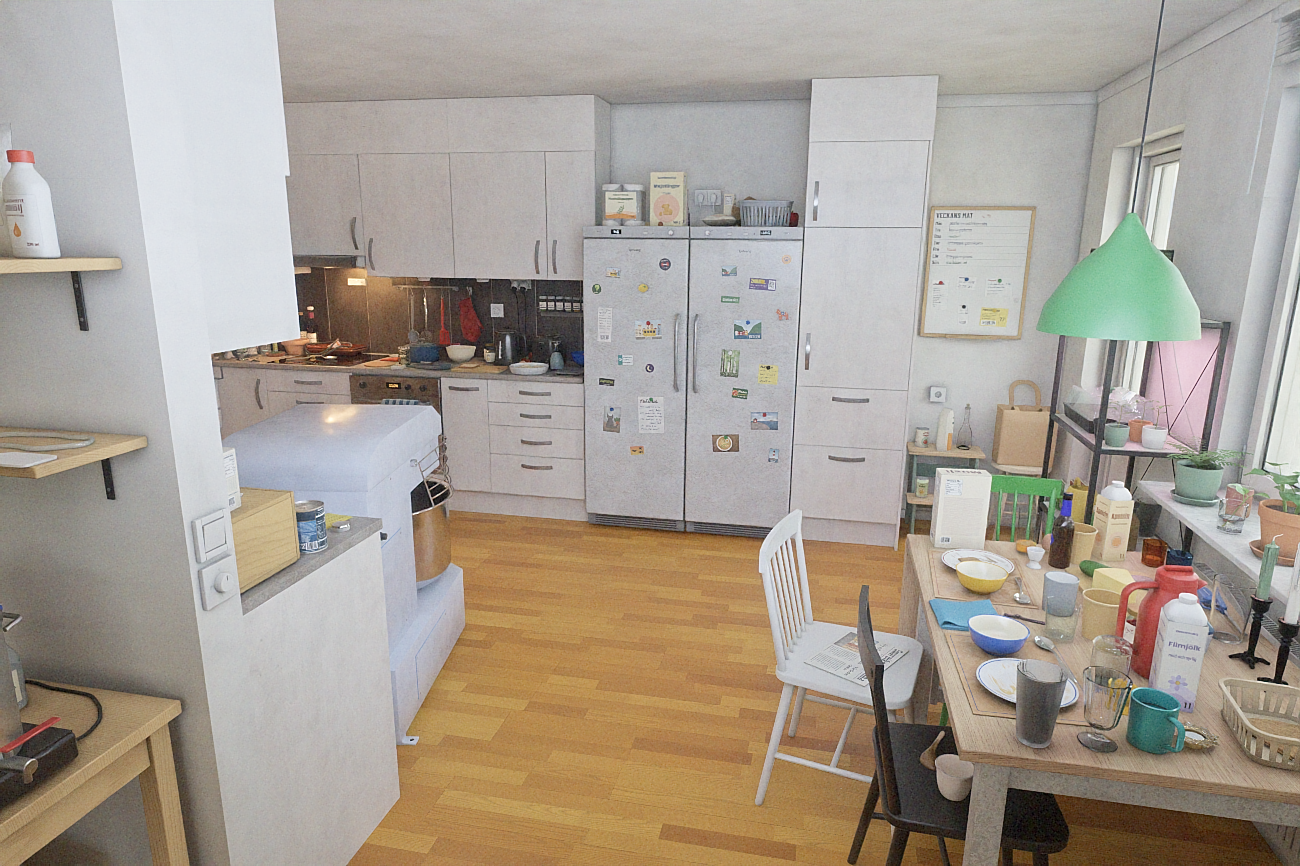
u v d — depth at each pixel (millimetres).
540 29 3171
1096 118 4359
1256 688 1646
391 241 5016
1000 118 4461
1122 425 2967
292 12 2968
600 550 4501
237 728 1700
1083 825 2401
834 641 2541
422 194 4904
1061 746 1544
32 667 1692
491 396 4833
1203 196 3025
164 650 1605
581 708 2975
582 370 4836
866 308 4263
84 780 1394
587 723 2883
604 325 4535
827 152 4126
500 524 4896
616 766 2648
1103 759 1506
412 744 2747
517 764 2653
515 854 2264
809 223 4225
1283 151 2559
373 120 4863
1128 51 3430
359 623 2207
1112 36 3189
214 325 1622
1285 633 1710
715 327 4407
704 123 4794
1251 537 2348
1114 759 1506
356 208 5014
